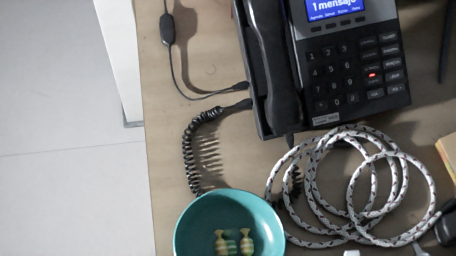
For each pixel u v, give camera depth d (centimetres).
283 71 106.3
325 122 112.2
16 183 190.0
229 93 117.5
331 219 110.8
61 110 196.7
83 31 204.5
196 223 108.8
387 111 116.6
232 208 109.6
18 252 184.1
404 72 112.2
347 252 104.8
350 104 112.1
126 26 153.5
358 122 115.9
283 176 113.0
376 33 110.2
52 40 203.6
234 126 115.6
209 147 114.5
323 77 110.6
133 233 185.9
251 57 108.7
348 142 113.8
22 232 185.8
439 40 120.8
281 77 106.4
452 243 108.8
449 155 111.9
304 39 108.8
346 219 110.8
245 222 109.4
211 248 108.6
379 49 110.8
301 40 108.8
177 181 112.7
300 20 108.0
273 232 107.7
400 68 112.0
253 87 109.7
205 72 118.6
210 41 120.4
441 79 117.6
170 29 119.7
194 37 120.7
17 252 184.1
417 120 116.1
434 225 110.0
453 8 122.8
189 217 107.5
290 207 109.6
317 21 108.3
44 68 200.8
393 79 111.9
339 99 111.4
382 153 112.4
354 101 111.8
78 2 207.5
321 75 110.1
